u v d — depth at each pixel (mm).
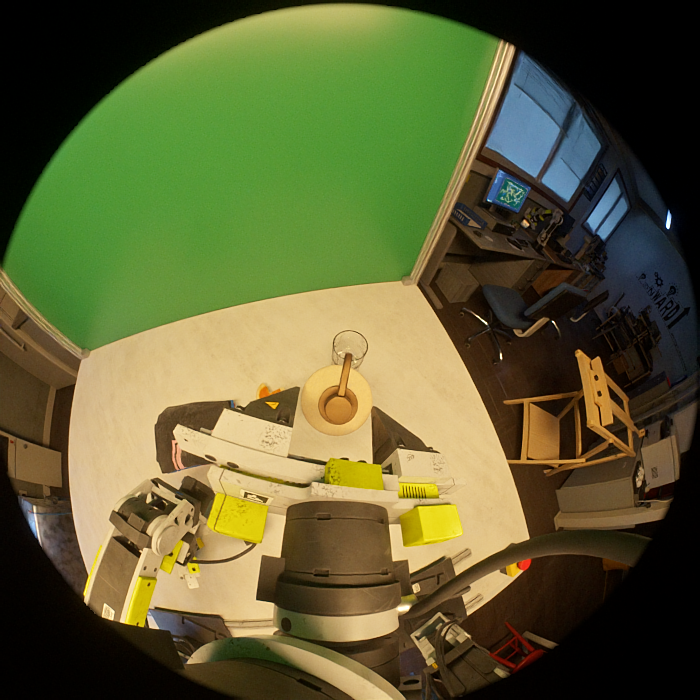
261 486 84
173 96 102
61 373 771
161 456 342
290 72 143
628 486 432
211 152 234
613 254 1942
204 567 274
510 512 396
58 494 492
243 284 552
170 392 456
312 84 175
